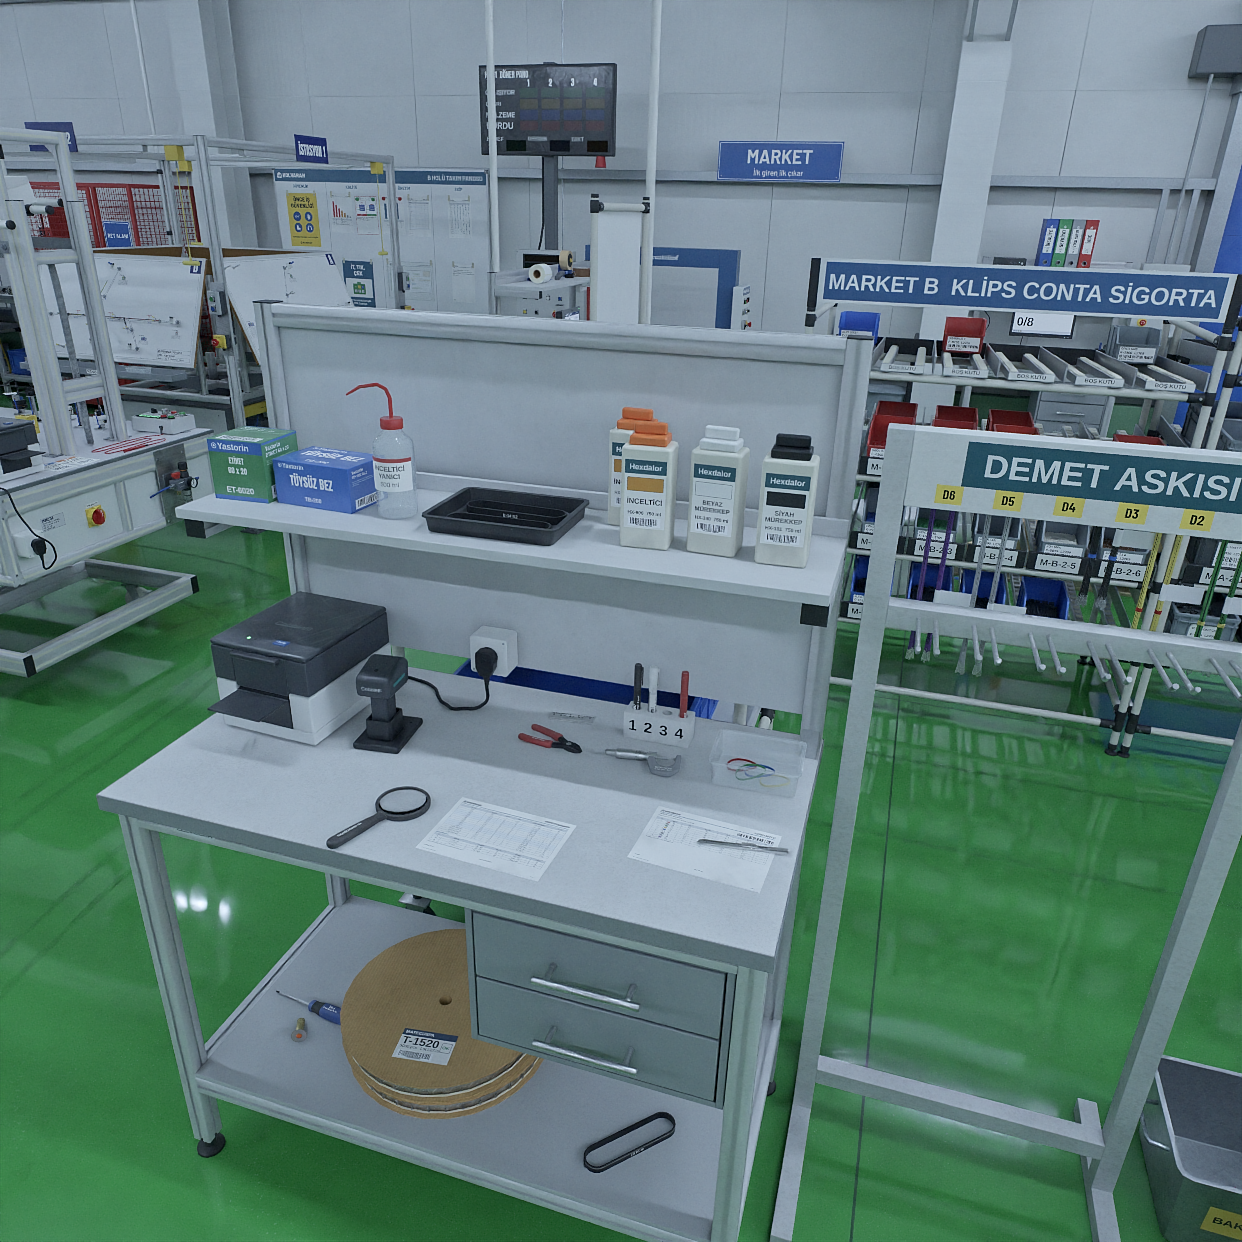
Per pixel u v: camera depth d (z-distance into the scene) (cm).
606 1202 162.4
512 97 651.8
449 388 171.3
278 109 790.0
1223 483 132.8
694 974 135.0
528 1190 166.0
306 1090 181.4
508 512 160.4
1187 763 343.9
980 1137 202.2
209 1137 191.9
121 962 242.5
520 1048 152.9
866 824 304.9
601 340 157.9
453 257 775.0
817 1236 181.9
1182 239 619.9
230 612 448.4
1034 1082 215.4
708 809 156.9
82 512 348.4
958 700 358.0
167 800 155.6
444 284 786.3
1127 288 290.7
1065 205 647.1
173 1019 179.7
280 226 811.1
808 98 669.2
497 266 516.3
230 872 275.8
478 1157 169.5
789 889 139.0
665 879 140.3
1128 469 135.8
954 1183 192.5
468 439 174.1
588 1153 170.6
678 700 250.8
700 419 159.4
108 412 379.9
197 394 570.2
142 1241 177.9
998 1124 189.1
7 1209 182.9
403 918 225.5
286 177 792.3
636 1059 145.3
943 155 657.6
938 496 145.3
